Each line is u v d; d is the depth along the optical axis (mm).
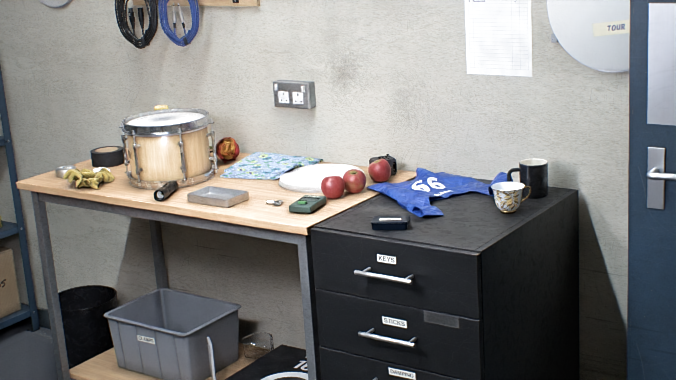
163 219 3217
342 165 3371
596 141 2974
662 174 2644
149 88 3944
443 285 2636
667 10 2595
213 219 3042
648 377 2875
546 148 3068
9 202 4619
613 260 3036
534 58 3019
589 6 2864
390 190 3041
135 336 3637
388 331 2774
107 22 3984
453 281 2615
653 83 2661
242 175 3387
